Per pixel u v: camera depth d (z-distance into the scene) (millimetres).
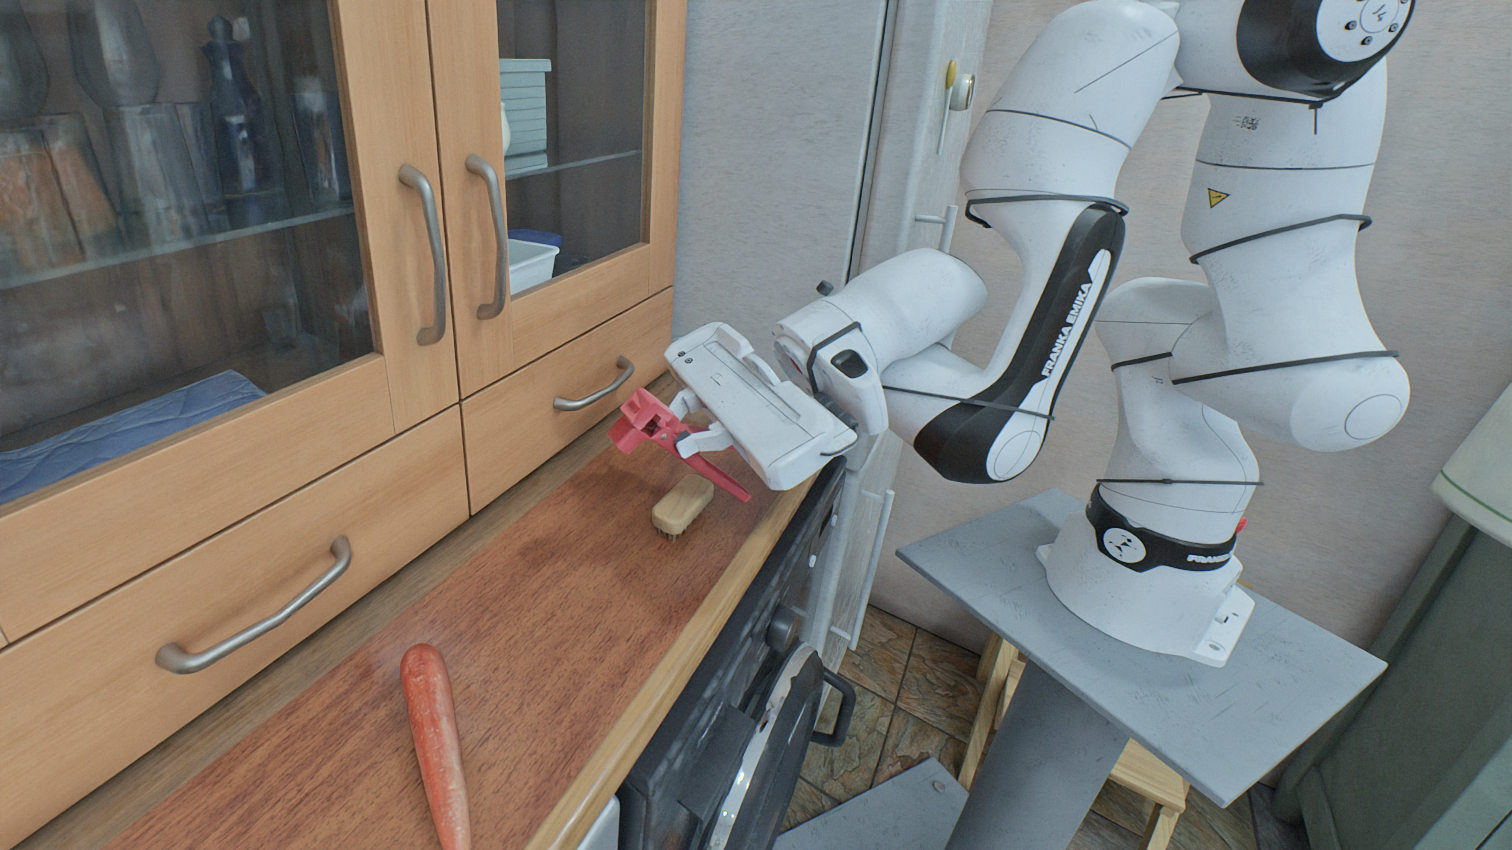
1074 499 807
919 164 693
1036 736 699
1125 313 592
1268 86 396
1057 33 451
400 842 374
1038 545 733
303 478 493
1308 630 576
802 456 451
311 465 497
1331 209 427
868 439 831
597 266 767
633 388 914
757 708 679
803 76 751
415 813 390
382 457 554
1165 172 940
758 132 812
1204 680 543
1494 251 706
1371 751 810
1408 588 821
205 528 436
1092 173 436
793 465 452
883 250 742
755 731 656
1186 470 537
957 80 772
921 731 1218
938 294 490
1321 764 911
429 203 492
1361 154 411
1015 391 449
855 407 474
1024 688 720
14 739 363
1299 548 930
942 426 479
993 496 1264
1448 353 760
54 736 381
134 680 416
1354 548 880
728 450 770
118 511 387
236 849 373
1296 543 932
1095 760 657
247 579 471
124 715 415
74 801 398
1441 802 648
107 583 390
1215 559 541
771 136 801
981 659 1308
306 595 474
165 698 437
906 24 657
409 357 555
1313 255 438
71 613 379
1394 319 794
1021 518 782
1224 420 553
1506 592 659
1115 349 603
